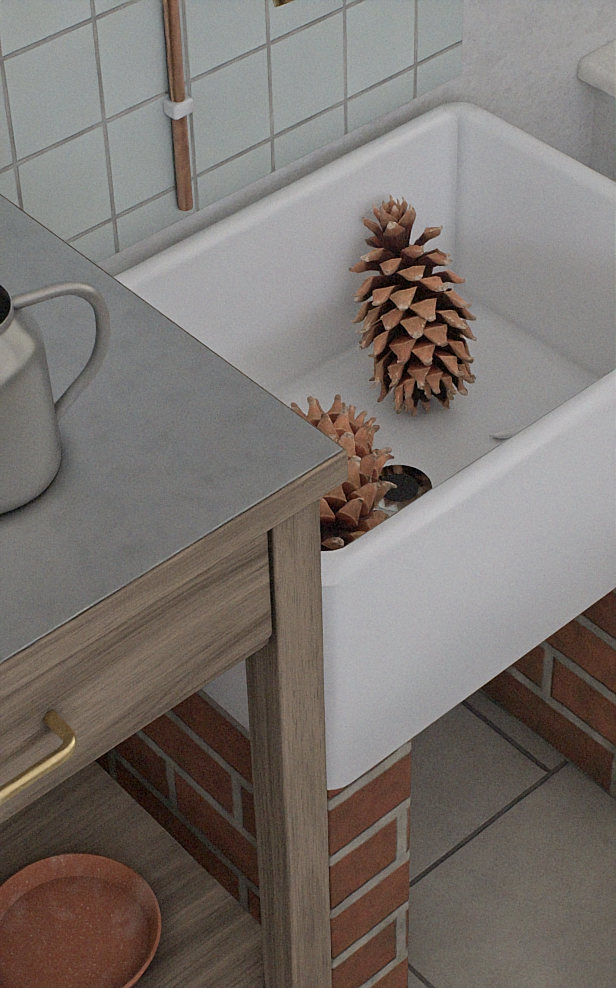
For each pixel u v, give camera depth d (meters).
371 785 1.791
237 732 1.838
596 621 2.111
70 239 1.836
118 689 1.348
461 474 1.643
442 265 1.995
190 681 1.402
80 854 1.863
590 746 2.227
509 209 2.072
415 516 1.607
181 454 1.359
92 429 1.381
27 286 1.508
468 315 2.021
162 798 2.058
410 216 2.006
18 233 1.561
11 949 1.808
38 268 1.526
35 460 1.310
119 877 1.855
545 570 1.781
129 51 1.776
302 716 1.522
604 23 2.254
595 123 2.326
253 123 1.931
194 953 1.808
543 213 2.032
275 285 1.997
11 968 1.793
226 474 1.343
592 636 2.129
